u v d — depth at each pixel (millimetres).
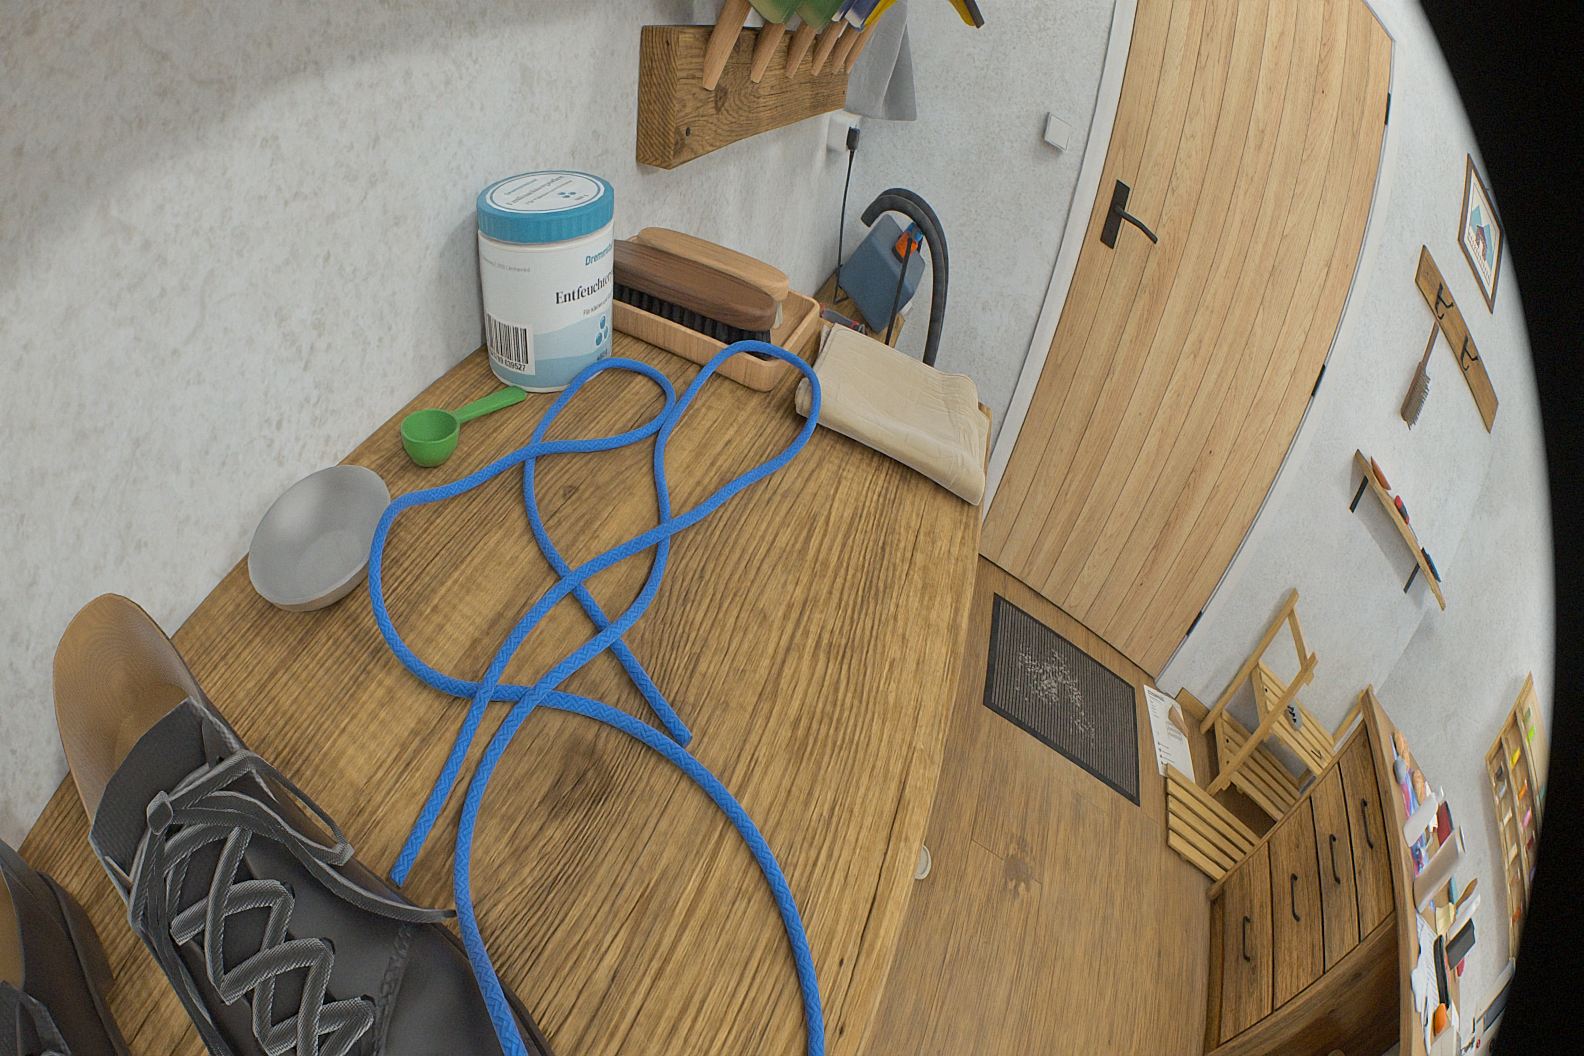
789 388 427
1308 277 606
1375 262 379
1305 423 767
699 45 465
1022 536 1603
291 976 140
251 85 200
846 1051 189
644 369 418
